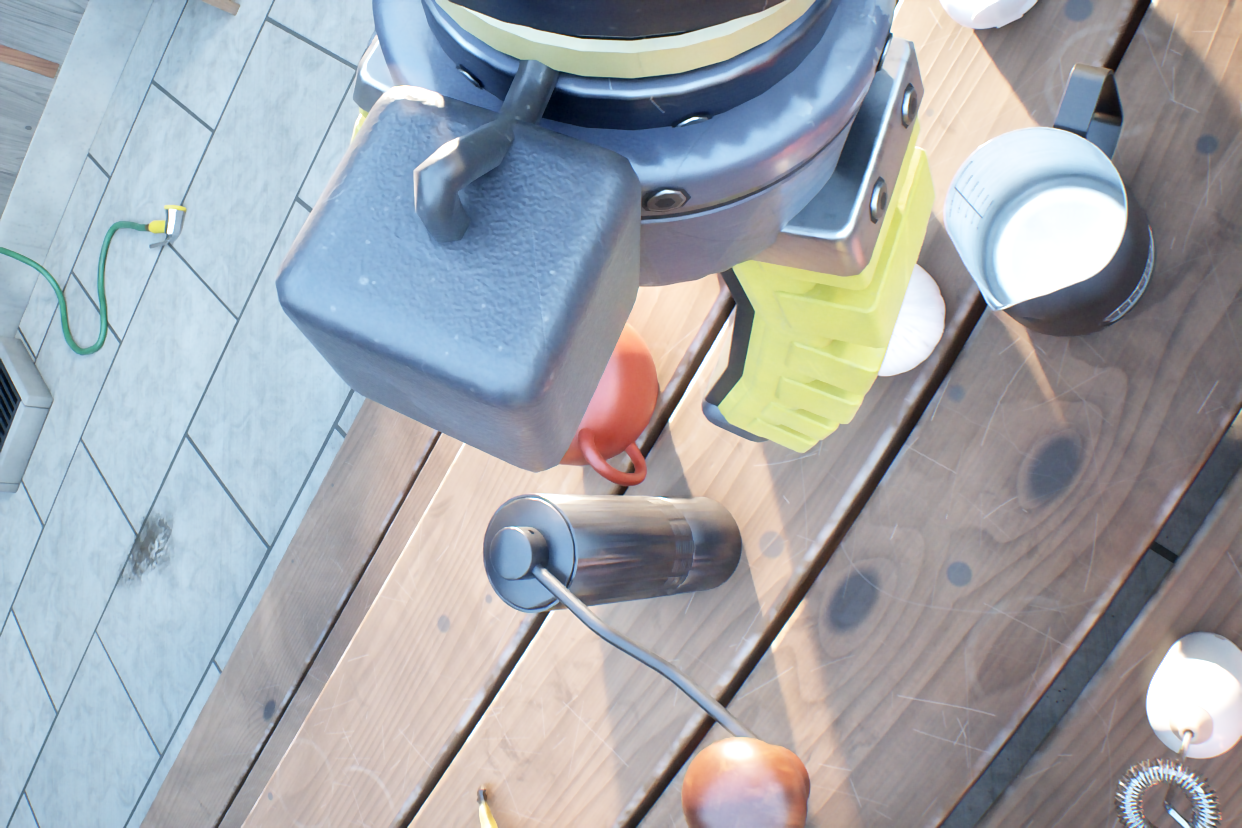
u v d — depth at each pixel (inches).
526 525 16.56
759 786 11.14
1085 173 15.85
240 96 91.67
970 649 16.19
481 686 23.93
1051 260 16.55
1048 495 15.83
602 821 20.69
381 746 25.83
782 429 5.96
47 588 100.55
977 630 16.19
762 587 19.38
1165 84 15.58
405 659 25.90
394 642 26.31
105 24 107.23
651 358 21.34
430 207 2.66
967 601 16.43
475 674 24.14
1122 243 12.92
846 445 18.77
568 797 21.45
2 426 108.42
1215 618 13.52
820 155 3.31
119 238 103.28
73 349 104.28
